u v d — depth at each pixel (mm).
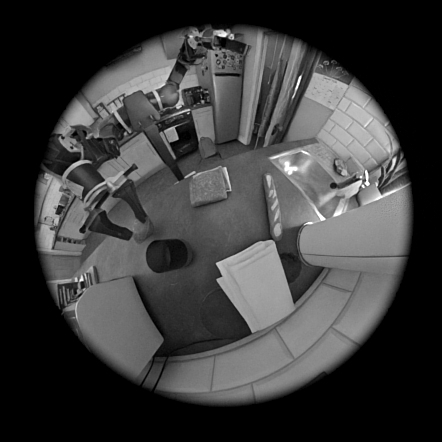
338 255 97
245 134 1558
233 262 151
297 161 483
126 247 238
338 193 273
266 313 121
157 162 1400
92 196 62
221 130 1456
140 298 170
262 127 759
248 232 249
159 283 202
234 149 1726
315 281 178
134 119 177
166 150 417
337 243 102
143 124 226
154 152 1205
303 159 446
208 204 282
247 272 130
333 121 273
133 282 185
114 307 85
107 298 84
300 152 407
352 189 200
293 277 175
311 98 278
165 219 271
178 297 190
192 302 186
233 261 151
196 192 271
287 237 238
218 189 266
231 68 454
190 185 301
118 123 149
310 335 61
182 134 1532
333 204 308
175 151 1424
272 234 227
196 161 1627
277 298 129
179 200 292
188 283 206
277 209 241
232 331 139
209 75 527
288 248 226
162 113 837
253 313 130
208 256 231
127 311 107
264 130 836
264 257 134
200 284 205
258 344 104
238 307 146
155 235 253
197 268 220
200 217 269
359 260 55
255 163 341
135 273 208
